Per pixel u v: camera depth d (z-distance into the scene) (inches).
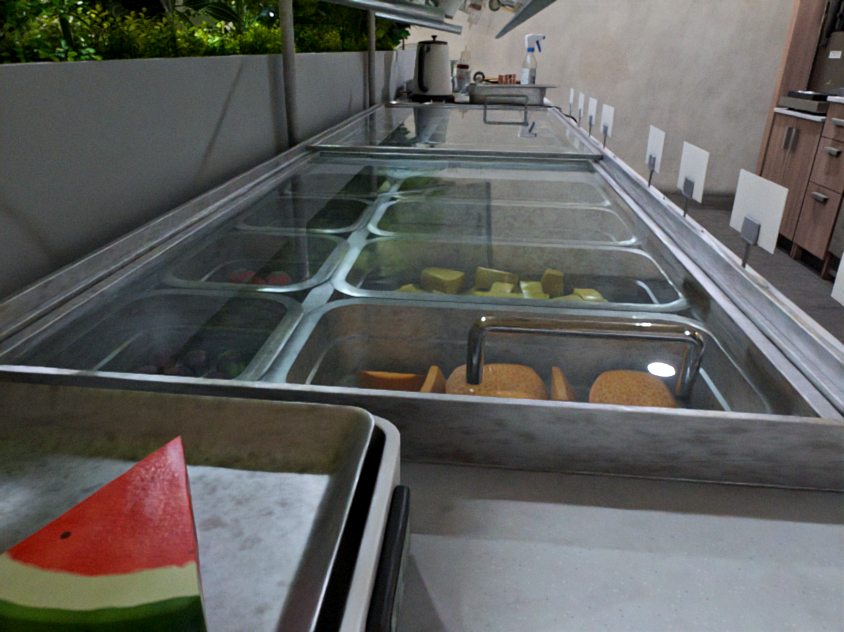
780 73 146.42
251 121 36.89
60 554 6.91
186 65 28.40
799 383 13.97
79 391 10.34
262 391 12.09
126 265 20.82
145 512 7.54
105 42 26.41
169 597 6.40
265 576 7.63
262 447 9.90
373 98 72.34
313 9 56.98
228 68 33.11
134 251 21.58
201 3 34.63
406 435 12.17
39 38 27.45
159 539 7.15
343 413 9.93
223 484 9.22
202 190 30.81
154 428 10.11
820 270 129.42
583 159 41.97
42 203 19.42
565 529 10.76
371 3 38.83
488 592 9.48
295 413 9.99
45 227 19.62
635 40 181.77
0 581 6.53
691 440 11.55
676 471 11.87
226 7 36.24
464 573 9.82
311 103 49.69
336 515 7.94
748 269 23.76
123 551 6.96
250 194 30.76
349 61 62.87
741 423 11.30
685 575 9.83
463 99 99.20
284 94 42.77
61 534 7.18
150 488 7.96
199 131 30.11
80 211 21.33
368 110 65.48
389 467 9.08
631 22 179.93
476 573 9.83
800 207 134.42
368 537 7.78
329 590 9.19
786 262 135.62
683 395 13.31
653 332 12.79
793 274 128.33
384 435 9.98
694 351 12.86
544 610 9.19
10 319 16.00
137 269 20.60
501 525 10.83
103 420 10.20
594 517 11.04
